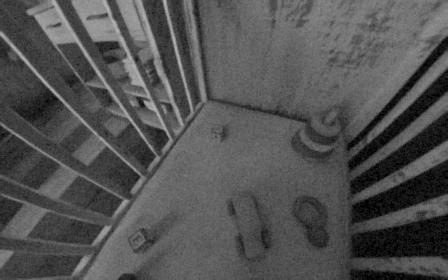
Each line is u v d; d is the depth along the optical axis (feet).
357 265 0.867
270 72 1.488
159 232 1.044
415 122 0.760
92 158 3.315
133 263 0.930
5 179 0.537
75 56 3.001
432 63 0.814
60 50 2.705
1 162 3.498
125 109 1.048
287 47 1.248
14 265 1.984
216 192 1.193
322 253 0.882
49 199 0.730
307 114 1.669
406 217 0.661
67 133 3.950
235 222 1.053
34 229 2.368
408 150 0.899
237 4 1.147
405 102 0.870
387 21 0.816
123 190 1.243
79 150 3.505
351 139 1.593
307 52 1.209
